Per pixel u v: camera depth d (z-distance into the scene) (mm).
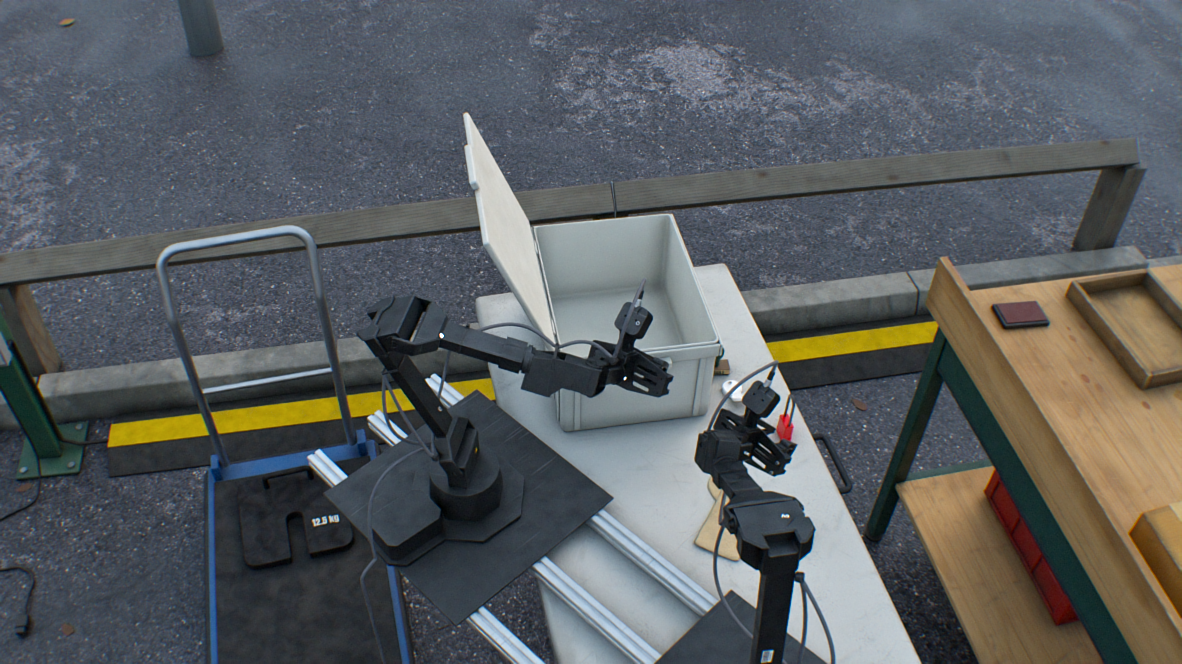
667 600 1718
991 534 2371
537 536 1775
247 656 2277
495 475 1772
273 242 2886
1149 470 1782
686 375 1937
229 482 2655
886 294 3260
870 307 3268
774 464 1630
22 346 2958
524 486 1856
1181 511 1591
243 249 2874
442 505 1773
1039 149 3191
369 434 2933
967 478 2500
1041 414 1752
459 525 1781
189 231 2859
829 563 1768
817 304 3228
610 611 1703
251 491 2605
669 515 1851
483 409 1996
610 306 2261
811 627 1674
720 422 1713
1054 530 1797
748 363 2138
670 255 2202
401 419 2957
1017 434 1839
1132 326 2063
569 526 1790
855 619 1683
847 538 1807
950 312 2051
